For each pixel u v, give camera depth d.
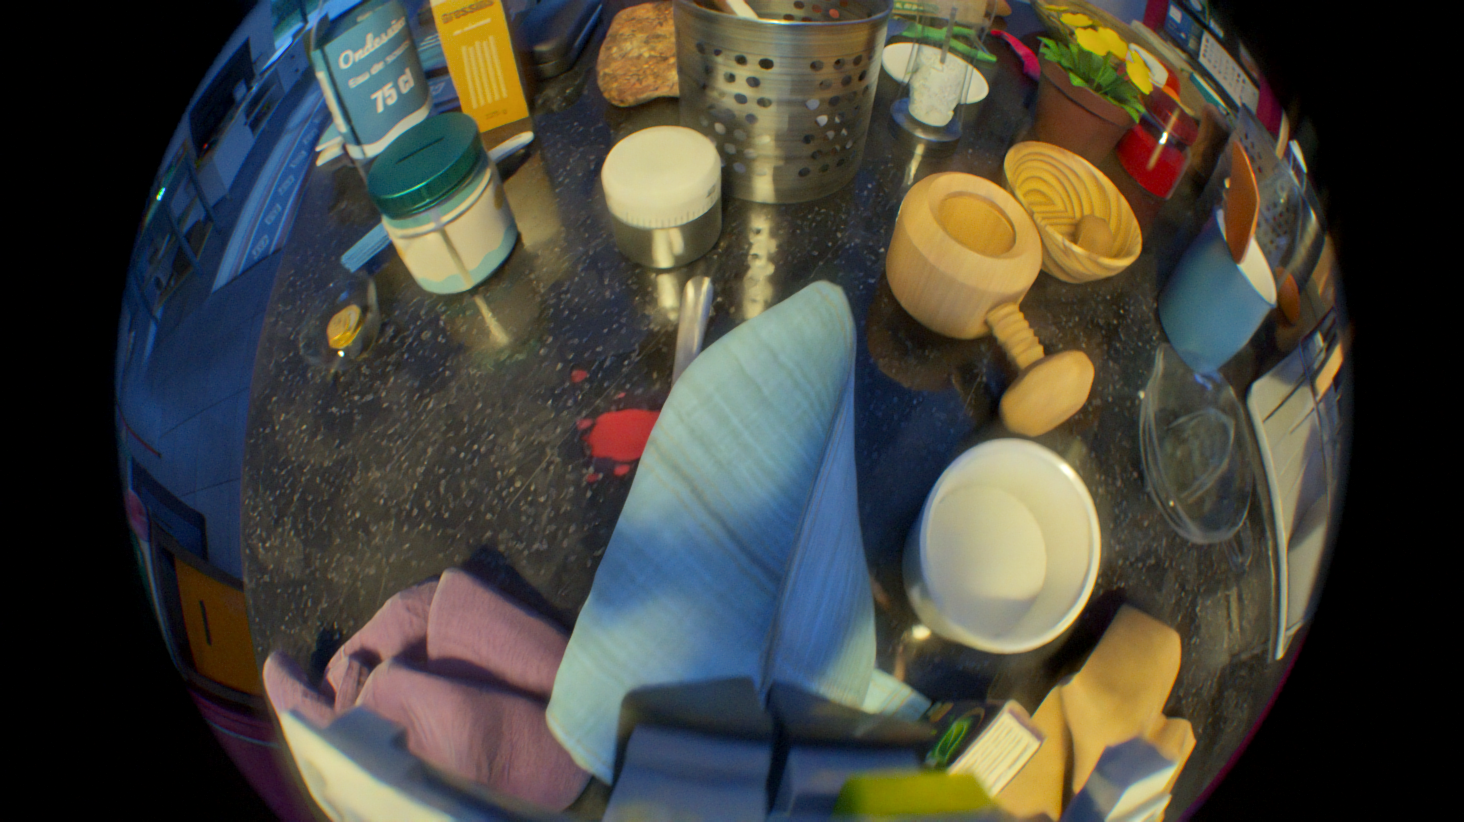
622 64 0.365
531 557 0.244
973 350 0.294
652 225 0.280
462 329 0.298
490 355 0.290
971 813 0.052
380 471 0.260
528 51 0.379
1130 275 0.326
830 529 0.181
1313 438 0.259
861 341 0.295
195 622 0.573
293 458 0.260
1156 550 0.239
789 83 0.255
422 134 0.251
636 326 0.298
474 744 0.160
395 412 0.275
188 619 0.536
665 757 0.075
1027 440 0.270
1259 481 0.251
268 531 0.238
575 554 0.245
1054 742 0.193
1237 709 0.167
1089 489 0.257
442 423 0.273
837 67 0.340
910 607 0.235
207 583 0.721
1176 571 0.232
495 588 0.215
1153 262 0.334
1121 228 0.302
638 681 0.190
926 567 0.200
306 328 0.302
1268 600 0.206
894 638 0.229
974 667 0.221
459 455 0.265
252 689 0.733
